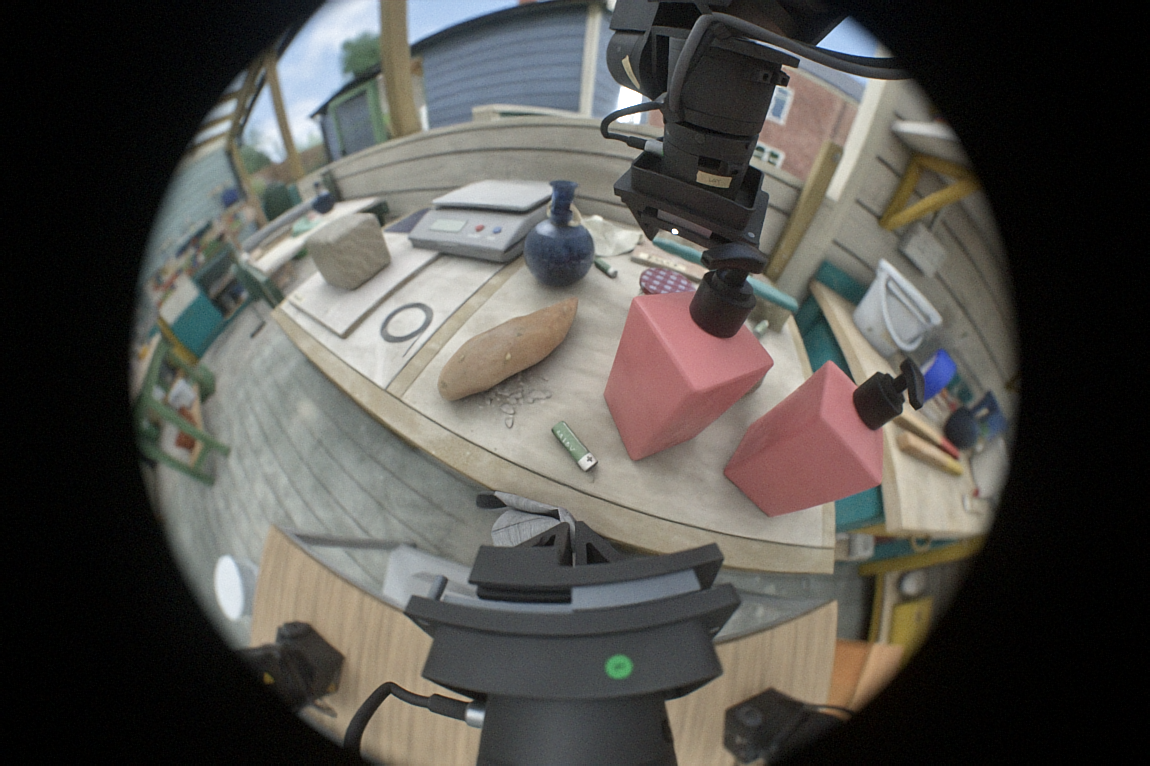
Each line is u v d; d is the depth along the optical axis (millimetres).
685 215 134
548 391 251
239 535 395
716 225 126
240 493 528
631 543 171
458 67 1041
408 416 222
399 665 140
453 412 229
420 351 274
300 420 899
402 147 535
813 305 452
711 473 207
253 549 401
